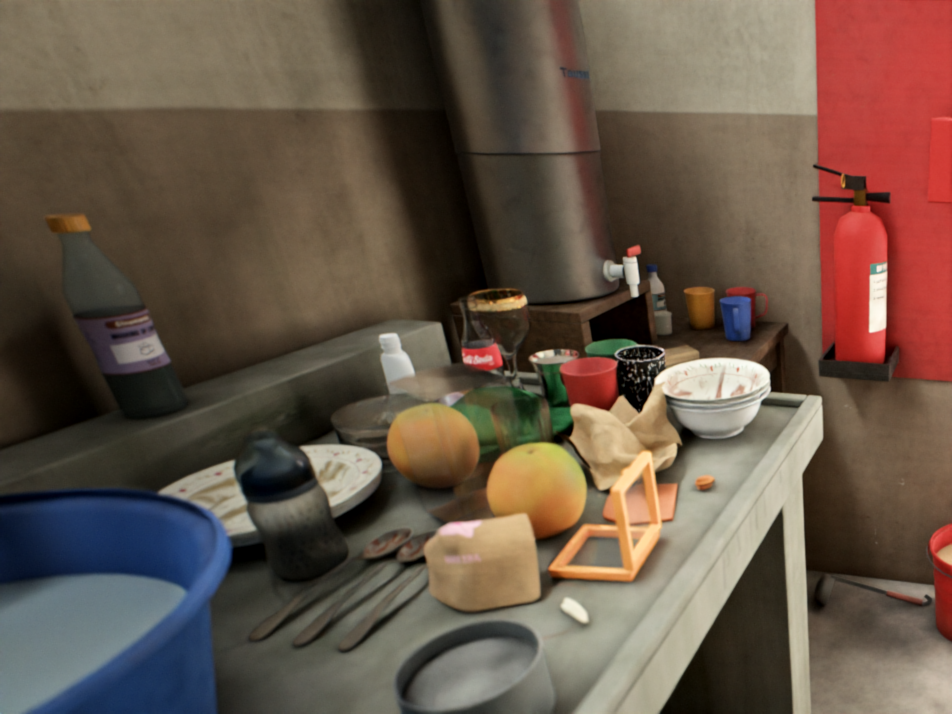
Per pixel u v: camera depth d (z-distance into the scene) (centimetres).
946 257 172.8
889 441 198.9
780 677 133.1
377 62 121.3
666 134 172.6
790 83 162.8
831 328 185.9
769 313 188.3
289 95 107.2
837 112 162.7
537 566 71.5
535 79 122.3
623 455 93.5
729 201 177.1
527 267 134.4
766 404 118.8
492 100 121.5
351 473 87.8
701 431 104.3
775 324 181.9
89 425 83.7
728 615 128.5
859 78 158.8
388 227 126.4
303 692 59.7
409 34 127.1
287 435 99.6
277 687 60.1
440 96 135.1
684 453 101.7
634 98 170.2
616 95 170.6
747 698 137.1
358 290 121.7
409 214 130.6
